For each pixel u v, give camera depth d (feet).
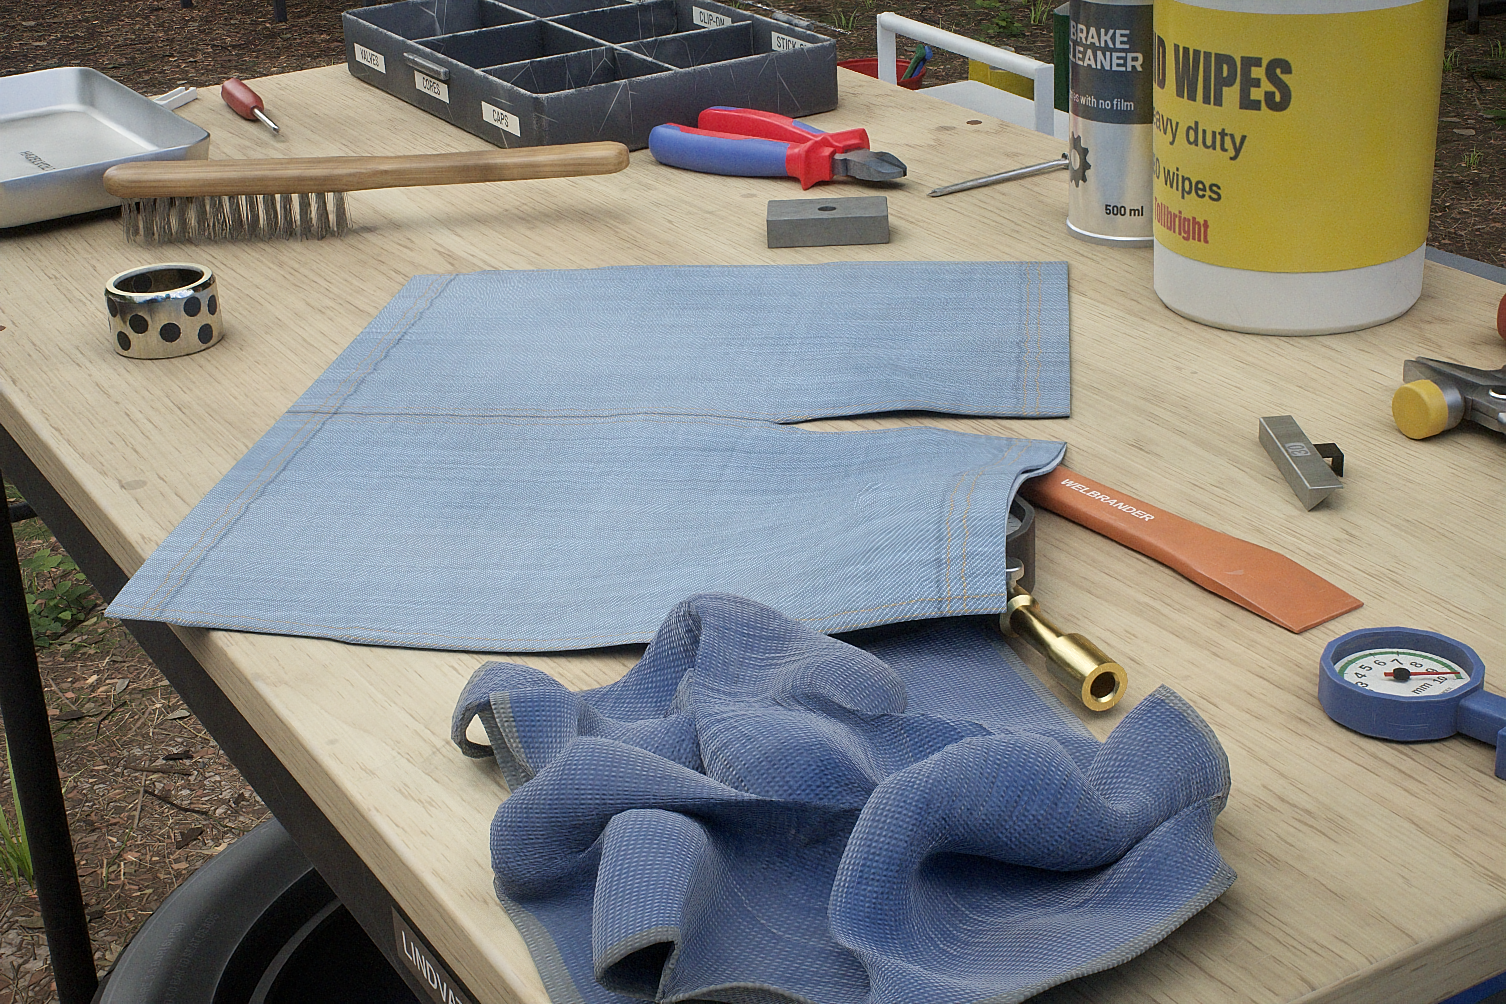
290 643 2.543
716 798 1.970
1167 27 3.210
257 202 3.950
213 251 3.889
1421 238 3.283
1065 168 4.088
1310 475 2.740
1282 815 2.123
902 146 4.274
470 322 3.466
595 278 3.626
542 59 4.527
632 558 2.658
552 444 3.008
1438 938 1.946
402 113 4.689
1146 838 1.958
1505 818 2.100
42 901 5.133
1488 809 2.115
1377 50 3.089
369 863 2.244
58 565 8.772
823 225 3.732
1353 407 3.010
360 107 4.753
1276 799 2.148
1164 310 3.387
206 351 3.432
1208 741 2.052
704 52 4.707
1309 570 2.546
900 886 1.893
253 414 3.186
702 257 3.726
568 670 2.452
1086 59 3.586
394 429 3.085
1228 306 3.272
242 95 4.695
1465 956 1.972
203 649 2.631
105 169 4.017
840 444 2.956
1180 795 1.994
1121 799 1.986
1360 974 1.907
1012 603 2.415
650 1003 1.897
